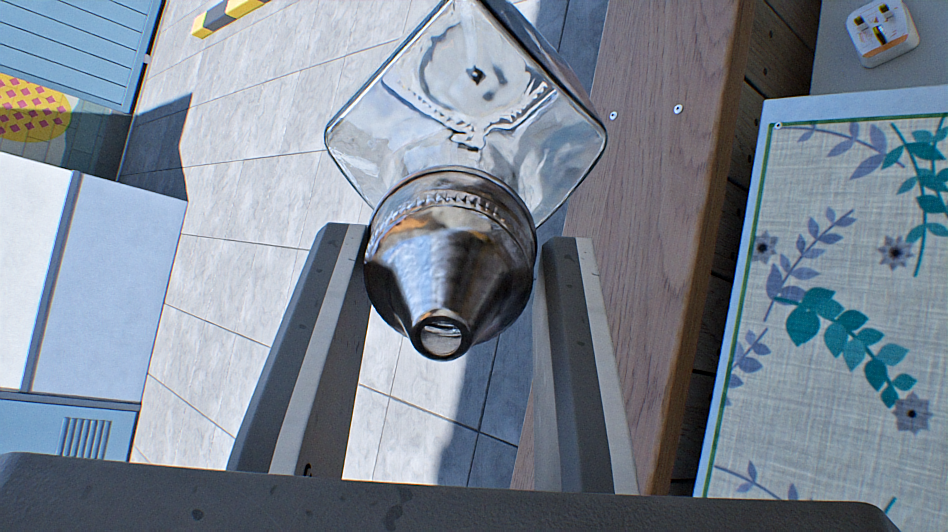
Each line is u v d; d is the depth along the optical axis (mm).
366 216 2904
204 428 3719
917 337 449
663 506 65
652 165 624
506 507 64
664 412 563
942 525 413
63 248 4223
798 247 525
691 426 628
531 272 112
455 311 96
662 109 628
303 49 3809
